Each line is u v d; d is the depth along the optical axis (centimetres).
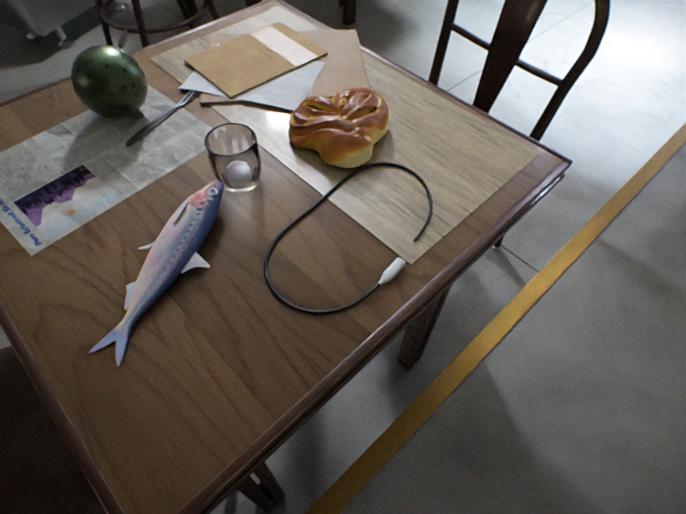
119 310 47.9
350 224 55.9
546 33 236.2
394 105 70.8
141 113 68.3
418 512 69.8
